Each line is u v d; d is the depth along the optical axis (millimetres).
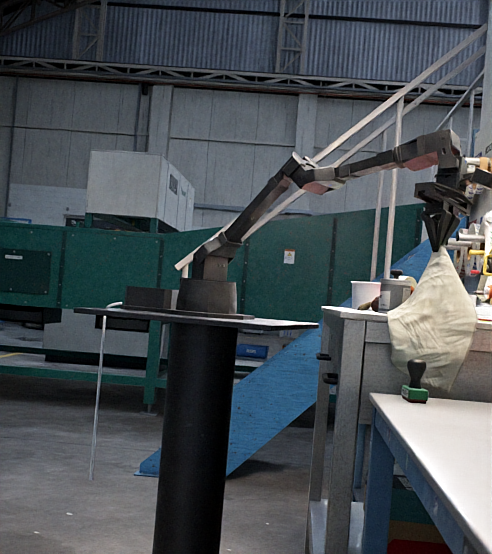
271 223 5737
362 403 1517
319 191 1732
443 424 1100
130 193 5795
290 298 5719
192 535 1769
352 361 1474
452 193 1520
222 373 1792
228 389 1811
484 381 1506
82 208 20242
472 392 1507
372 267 4571
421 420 1123
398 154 1593
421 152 1558
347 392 1473
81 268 5803
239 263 5744
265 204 1777
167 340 9111
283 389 3875
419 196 1491
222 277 1864
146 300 1849
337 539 1469
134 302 1857
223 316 1757
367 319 1471
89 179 5813
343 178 1649
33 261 5816
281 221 5733
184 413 1776
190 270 5761
